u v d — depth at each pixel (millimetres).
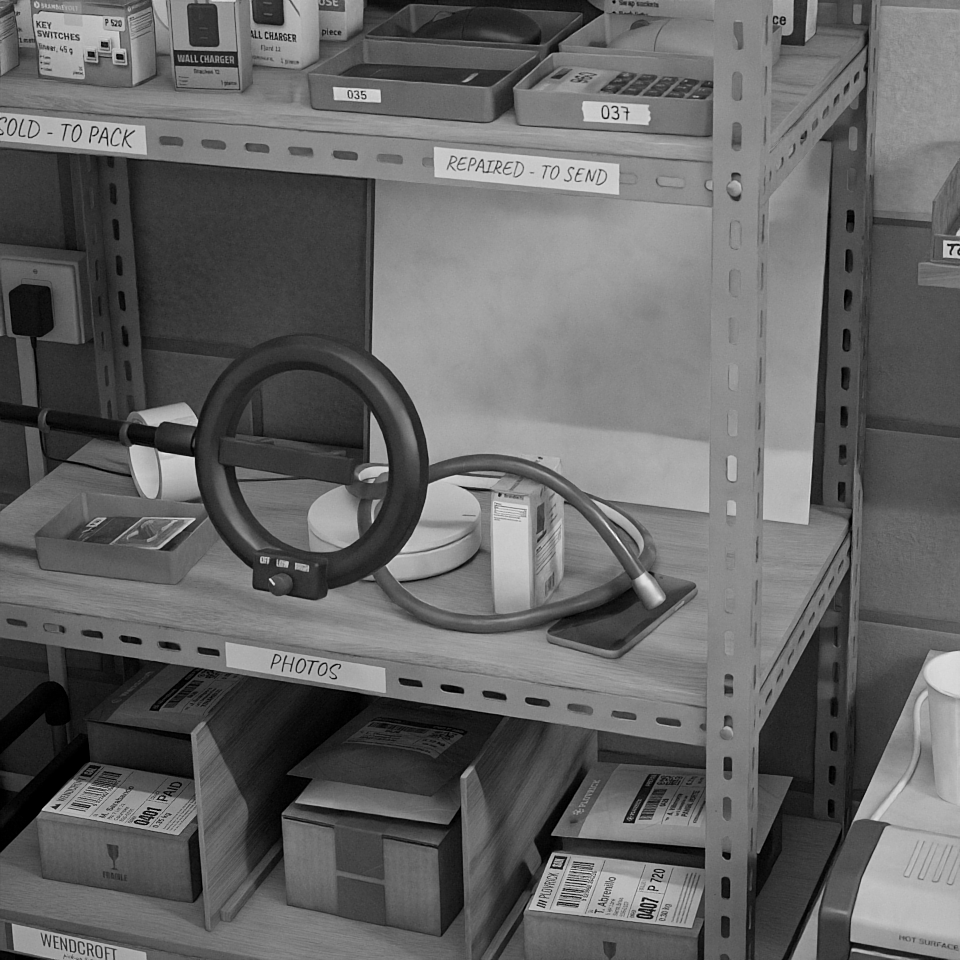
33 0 2157
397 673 2227
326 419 2651
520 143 2005
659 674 2166
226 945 2423
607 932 2317
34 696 2730
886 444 2447
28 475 2810
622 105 1982
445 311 2508
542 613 2234
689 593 2288
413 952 2405
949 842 2042
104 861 2504
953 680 2256
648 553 2329
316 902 2467
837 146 2335
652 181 1976
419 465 2033
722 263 1977
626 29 2220
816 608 2331
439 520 2367
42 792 2715
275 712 2529
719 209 1962
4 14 2190
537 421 2500
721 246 1972
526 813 2455
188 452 2122
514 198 2458
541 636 2235
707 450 2447
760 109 1921
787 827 2589
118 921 2465
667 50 2121
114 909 2484
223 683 2661
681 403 2445
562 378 2481
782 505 2433
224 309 2645
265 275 2614
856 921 1977
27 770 2966
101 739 2643
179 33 2114
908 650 2520
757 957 2383
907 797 2247
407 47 2148
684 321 2427
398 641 2234
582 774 2619
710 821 2168
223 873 2455
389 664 2226
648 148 1970
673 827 2446
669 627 2245
